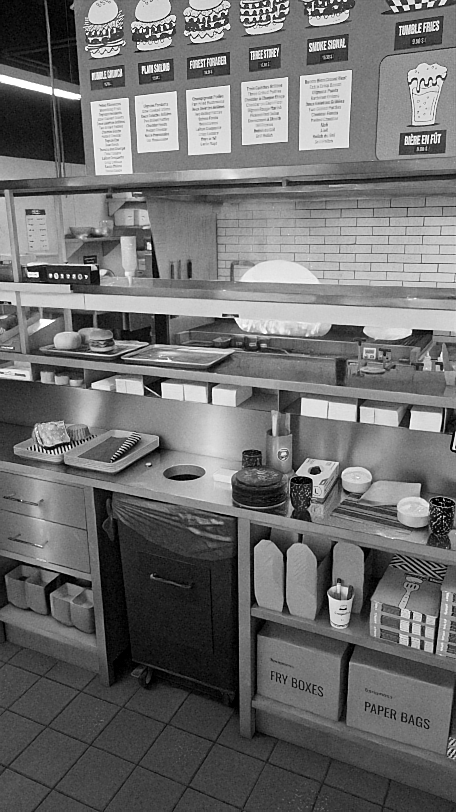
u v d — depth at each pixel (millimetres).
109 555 2425
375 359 4212
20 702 2448
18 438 2688
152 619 2377
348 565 2004
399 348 4184
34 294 2642
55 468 2355
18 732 2304
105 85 2258
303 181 2185
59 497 2366
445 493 2082
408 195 4302
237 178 2113
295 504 1961
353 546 1980
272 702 2199
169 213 4544
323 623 2019
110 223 7683
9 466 2434
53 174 6728
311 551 1944
